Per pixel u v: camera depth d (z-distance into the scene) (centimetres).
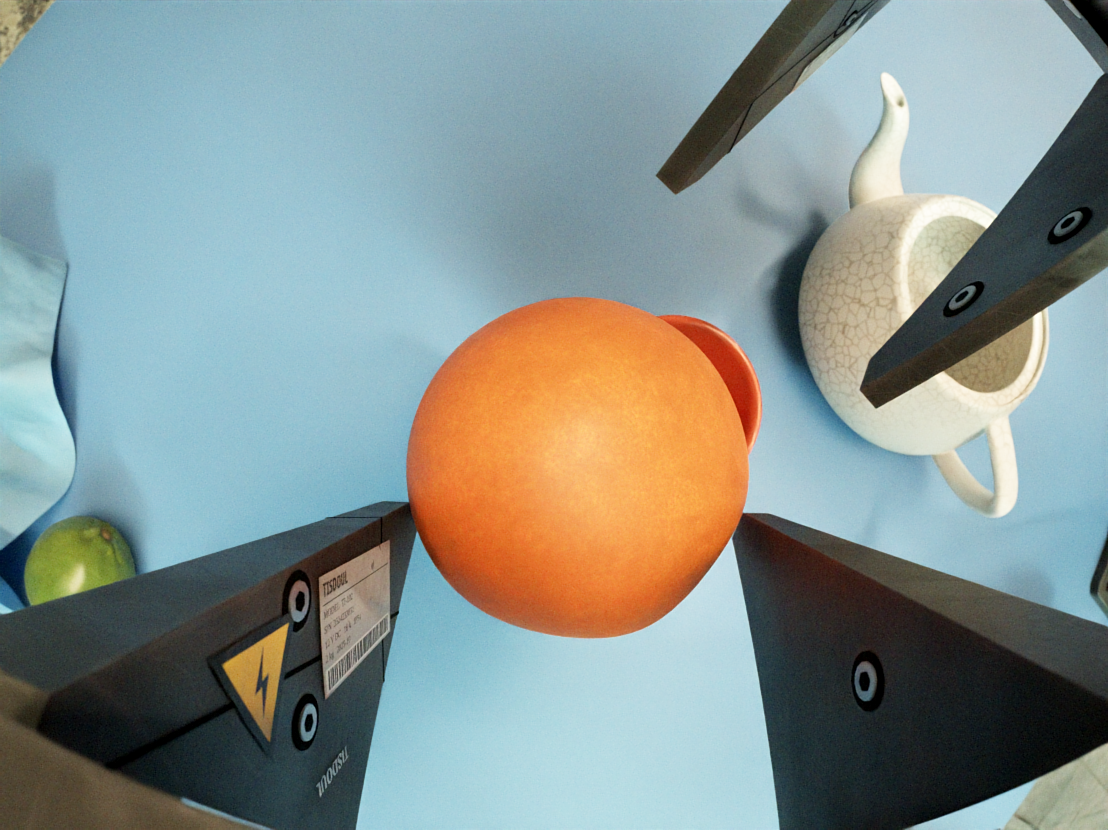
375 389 24.7
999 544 25.9
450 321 25.0
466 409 9.2
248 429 24.2
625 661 24.5
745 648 24.8
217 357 24.3
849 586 6.7
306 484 24.2
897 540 25.6
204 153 24.9
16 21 22.8
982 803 24.9
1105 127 5.2
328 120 25.3
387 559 10.0
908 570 6.5
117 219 24.4
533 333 9.5
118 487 23.6
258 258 24.7
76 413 23.7
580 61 26.2
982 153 27.6
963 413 18.1
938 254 24.5
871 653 5.9
